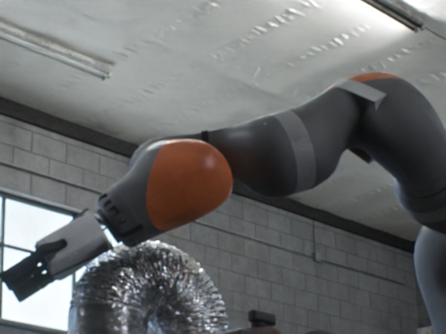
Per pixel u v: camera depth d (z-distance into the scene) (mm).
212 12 9035
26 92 10027
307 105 1897
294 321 12362
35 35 9143
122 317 1785
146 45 9442
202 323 1870
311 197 12818
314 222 13066
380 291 13730
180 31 9271
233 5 8959
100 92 10141
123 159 11068
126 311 1791
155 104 10434
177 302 1863
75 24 9048
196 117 10735
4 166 9950
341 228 13416
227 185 1805
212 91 10272
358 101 1928
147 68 9791
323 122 1868
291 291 12460
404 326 13919
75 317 1799
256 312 1401
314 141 1842
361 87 1940
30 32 9087
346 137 1929
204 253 11581
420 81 10386
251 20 9180
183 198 1774
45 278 1834
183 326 1864
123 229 1772
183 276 1873
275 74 10080
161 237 11173
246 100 10485
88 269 1848
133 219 1770
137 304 1811
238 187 12180
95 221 1778
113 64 9700
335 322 12903
